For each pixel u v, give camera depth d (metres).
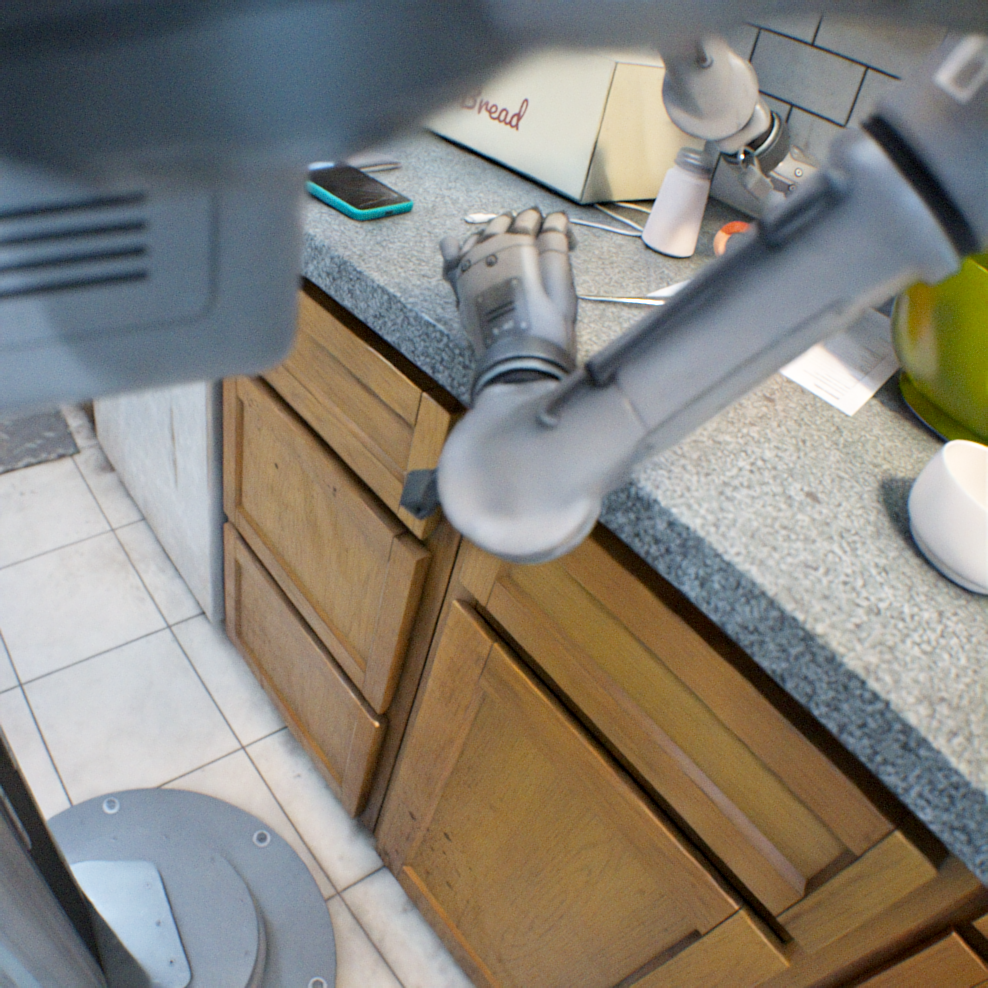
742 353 0.278
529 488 0.351
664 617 0.477
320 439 0.835
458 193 0.793
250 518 1.056
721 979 0.518
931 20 0.126
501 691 0.664
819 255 0.244
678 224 0.712
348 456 0.760
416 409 0.638
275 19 0.075
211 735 1.317
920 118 0.203
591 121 0.745
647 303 0.641
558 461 0.339
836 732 0.372
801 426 0.523
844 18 0.127
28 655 1.389
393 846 0.994
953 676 0.355
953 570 0.404
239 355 0.255
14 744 1.249
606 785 0.578
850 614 0.383
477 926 0.875
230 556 1.162
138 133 0.084
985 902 0.508
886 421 0.552
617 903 0.621
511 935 0.808
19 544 1.591
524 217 0.474
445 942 0.957
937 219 0.216
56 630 1.440
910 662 0.360
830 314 0.255
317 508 0.873
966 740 0.323
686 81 0.533
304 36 0.077
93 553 1.598
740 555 0.408
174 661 1.423
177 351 0.244
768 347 0.273
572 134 0.772
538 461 0.345
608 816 0.587
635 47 0.099
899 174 0.215
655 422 0.310
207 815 1.157
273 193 0.220
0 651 1.386
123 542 1.632
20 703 1.311
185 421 1.128
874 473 0.491
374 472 0.728
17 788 0.631
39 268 0.204
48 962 0.633
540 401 0.348
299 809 1.233
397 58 0.083
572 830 0.647
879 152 0.219
